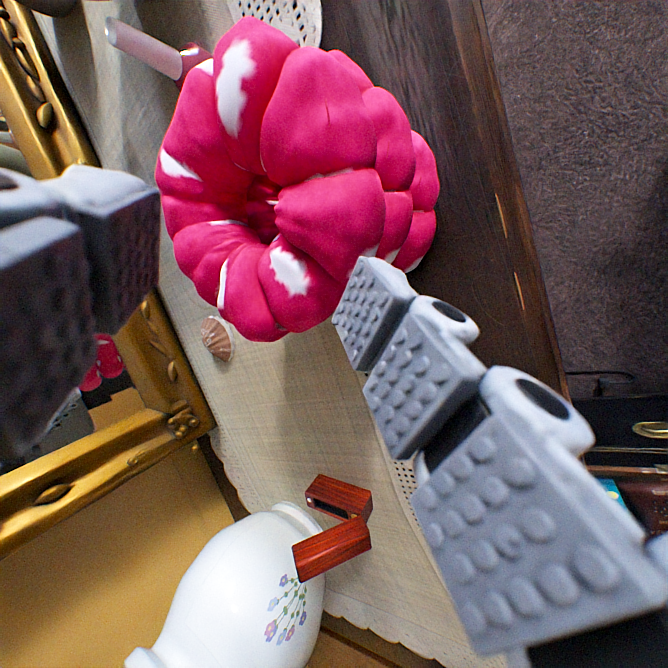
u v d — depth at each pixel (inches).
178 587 10.34
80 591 12.42
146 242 2.11
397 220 4.55
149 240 2.13
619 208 25.66
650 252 25.54
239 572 9.79
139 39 6.38
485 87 5.61
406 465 9.26
